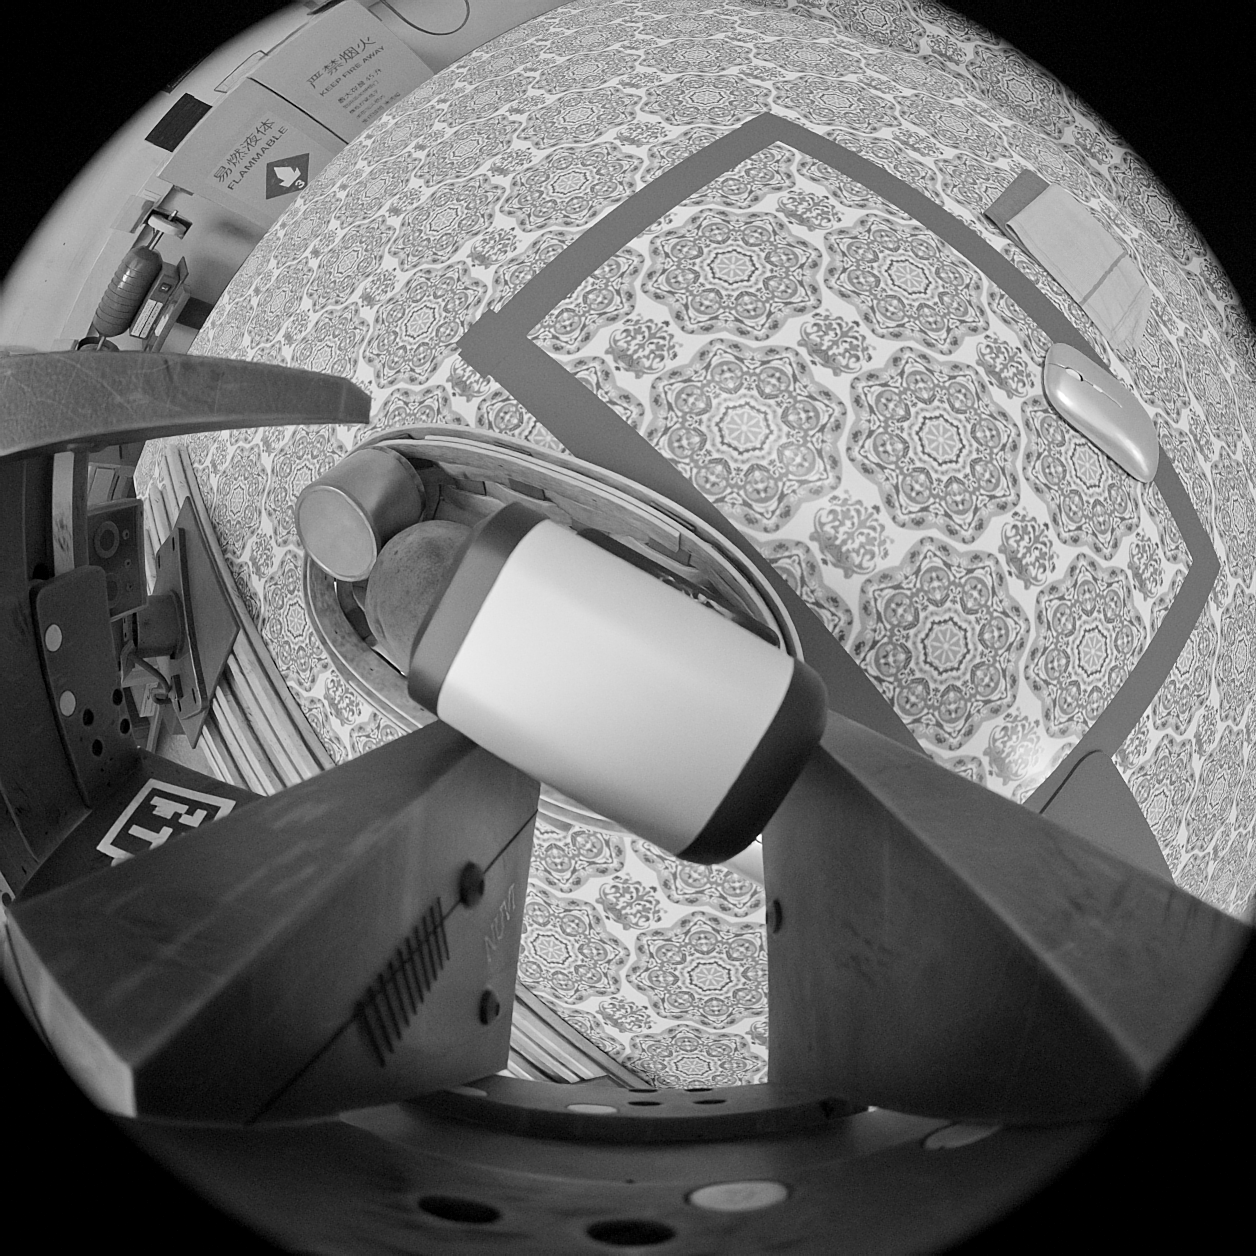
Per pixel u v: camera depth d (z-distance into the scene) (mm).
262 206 638
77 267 402
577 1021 313
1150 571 182
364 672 267
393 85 539
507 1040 59
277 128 453
